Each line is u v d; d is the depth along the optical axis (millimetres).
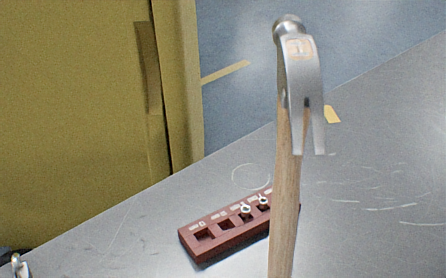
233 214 666
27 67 1119
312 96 355
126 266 629
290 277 524
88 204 1383
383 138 810
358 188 726
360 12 3030
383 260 632
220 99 2377
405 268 623
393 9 3046
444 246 649
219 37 2837
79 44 1067
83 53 1080
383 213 690
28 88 1152
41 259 641
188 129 1204
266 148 795
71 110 1191
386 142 802
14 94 1161
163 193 723
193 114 1351
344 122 843
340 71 2545
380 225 674
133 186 1322
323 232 665
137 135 1219
